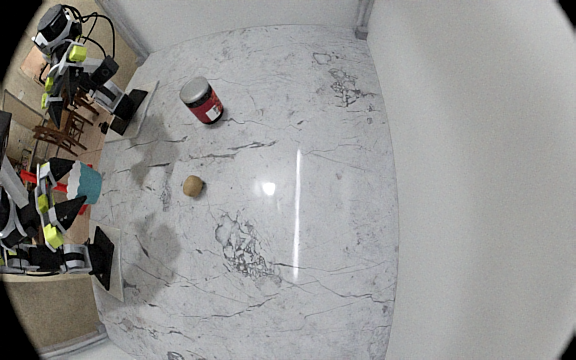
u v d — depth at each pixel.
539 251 0.057
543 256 0.051
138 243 0.354
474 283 0.136
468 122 0.167
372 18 0.414
